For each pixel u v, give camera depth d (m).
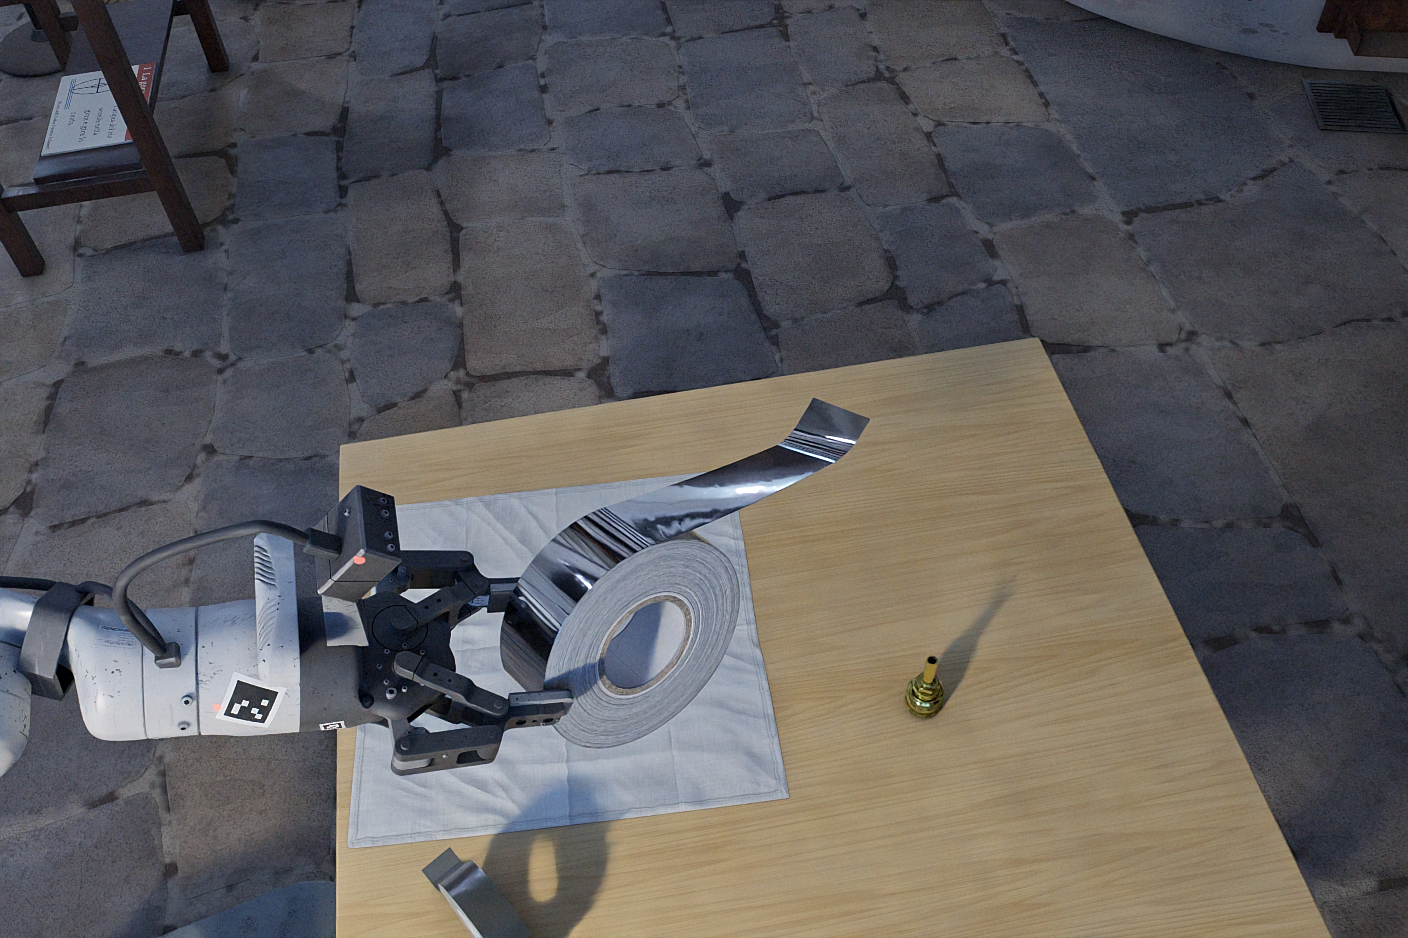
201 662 0.638
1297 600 1.993
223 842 1.786
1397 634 1.946
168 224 2.704
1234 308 2.428
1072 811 1.025
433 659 0.702
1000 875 0.993
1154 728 1.071
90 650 0.625
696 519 0.751
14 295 2.571
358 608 0.643
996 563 1.188
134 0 2.906
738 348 2.397
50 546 2.145
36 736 1.906
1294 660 1.922
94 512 2.191
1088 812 1.024
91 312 2.529
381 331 2.460
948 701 1.095
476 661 1.135
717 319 2.450
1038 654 1.122
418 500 1.259
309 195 2.749
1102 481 1.247
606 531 0.735
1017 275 2.507
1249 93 2.896
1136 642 1.127
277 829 1.798
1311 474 2.155
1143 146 2.770
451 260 2.596
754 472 0.801
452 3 3.257
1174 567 2.043
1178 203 2.643
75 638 0.628
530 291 2.523
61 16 2.908
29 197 2.471
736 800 1.041
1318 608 1.982
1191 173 2.704
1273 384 2.295
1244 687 1.895
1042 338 2.390
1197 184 2.680
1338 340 2.363
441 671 0.692
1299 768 1.806
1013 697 1.095
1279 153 2.745
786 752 1.069
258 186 2.776
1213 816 1.018
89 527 2.170
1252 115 2.837
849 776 1.053
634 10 3.199
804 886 0.993
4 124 2.986
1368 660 1.916
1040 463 1.264
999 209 2.642
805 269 2.537
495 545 1.219
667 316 2.460
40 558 2.129
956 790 1.041
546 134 2.866
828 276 2.521
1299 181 2.677
